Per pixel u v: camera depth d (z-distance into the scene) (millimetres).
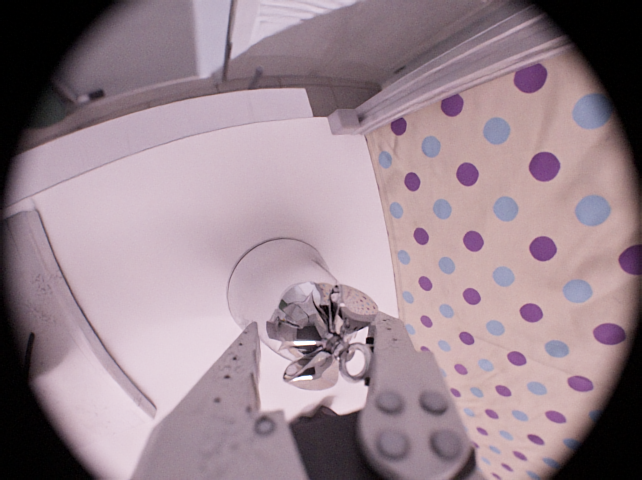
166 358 108
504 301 107
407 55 812
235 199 125
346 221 170
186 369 115
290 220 146
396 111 114
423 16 509
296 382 72
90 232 78
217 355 127
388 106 116
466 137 97
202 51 469
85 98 347
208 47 463
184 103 98
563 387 70
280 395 158
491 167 91
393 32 617
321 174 153
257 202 132
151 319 102
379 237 192
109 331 87
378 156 168
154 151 93
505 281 104
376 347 68
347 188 167
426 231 154
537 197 73
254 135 124
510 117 69
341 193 165
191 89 638
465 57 63
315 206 154
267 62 679
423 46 719
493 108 75
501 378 116
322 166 153
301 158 144
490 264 112
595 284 54
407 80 95
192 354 118
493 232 104
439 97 94
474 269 124
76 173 70
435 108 104
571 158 52
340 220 167
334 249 167
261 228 136
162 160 97
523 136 68
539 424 84
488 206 102
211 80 642
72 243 72
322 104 975
